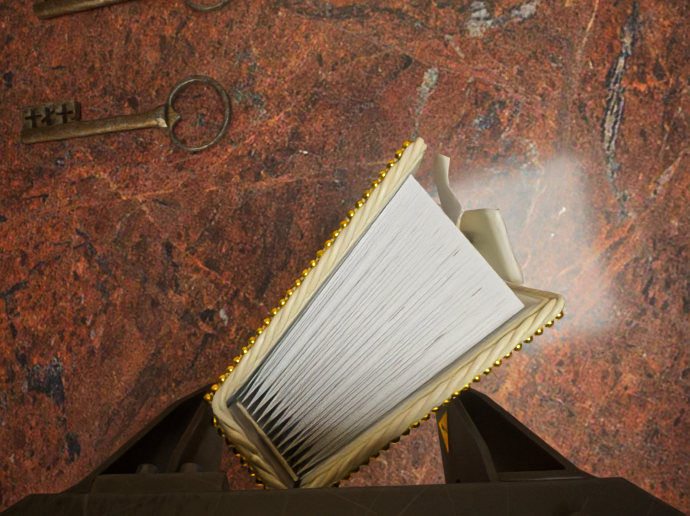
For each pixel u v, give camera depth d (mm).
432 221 126
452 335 126
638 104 258
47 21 292
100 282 290
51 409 294
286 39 277
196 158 283
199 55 282
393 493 72
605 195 260
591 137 261
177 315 285
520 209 265
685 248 256
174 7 284
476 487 73
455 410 124
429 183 270
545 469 116
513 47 264
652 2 257
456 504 71
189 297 284
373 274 128
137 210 287
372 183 122
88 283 291
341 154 274
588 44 260
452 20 267
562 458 112
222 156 282
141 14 286
